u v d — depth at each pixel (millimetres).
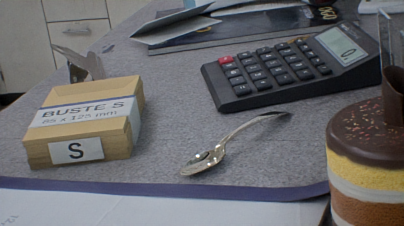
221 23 897
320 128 605
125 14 3319
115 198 534
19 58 3608
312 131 602
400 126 409
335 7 890
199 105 690
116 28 982
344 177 406
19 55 3601
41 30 3500
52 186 564
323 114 629
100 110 636
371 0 885
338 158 406
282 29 839
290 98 660
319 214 472
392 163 382
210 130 635
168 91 736
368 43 685
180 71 785
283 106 658
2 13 3534
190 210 503
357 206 405
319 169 541
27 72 3626
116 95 667
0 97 3828
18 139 682
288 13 894
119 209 519
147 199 526
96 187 552
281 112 630
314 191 487
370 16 864
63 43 3488
